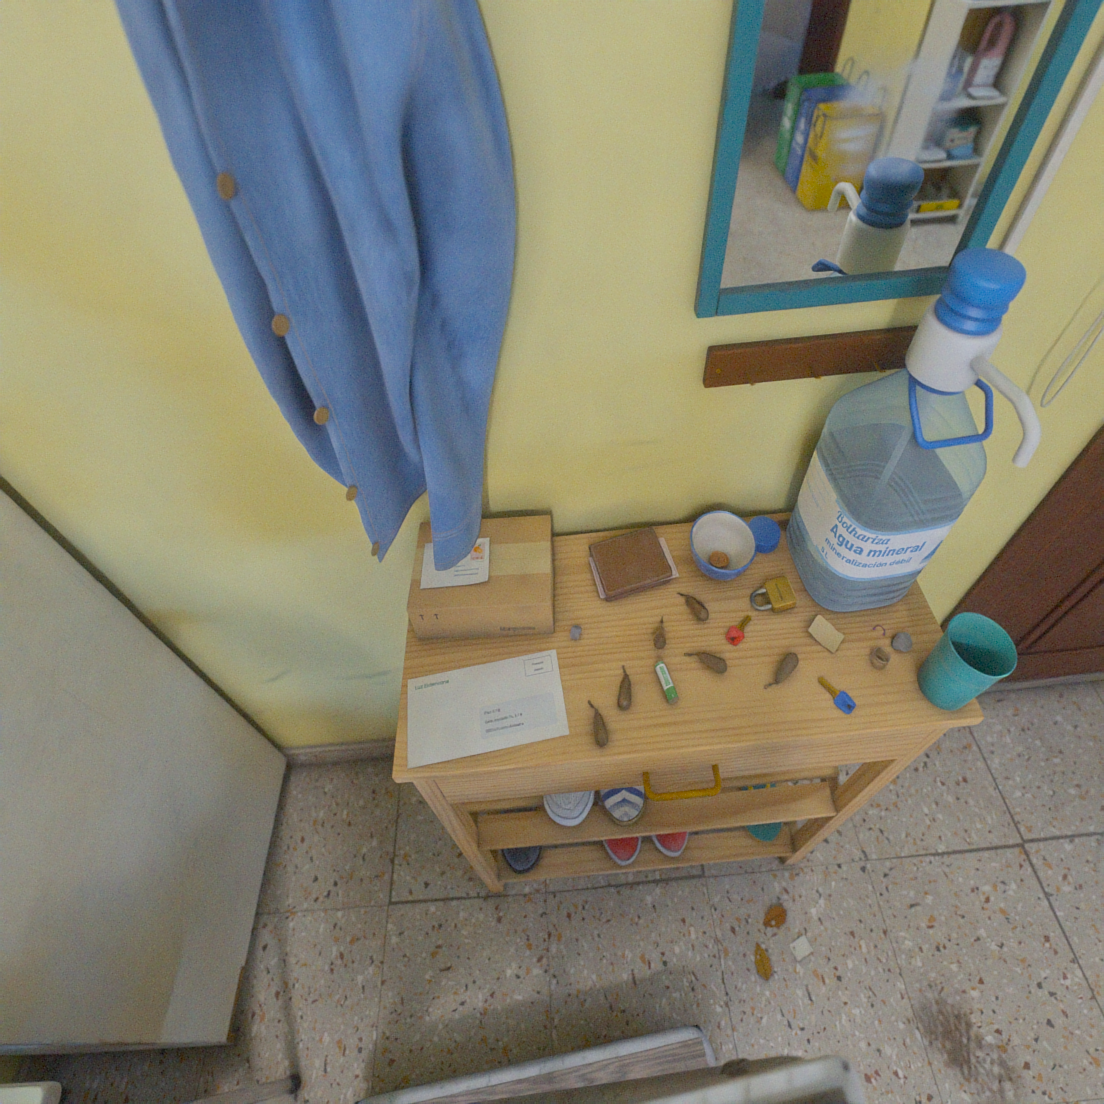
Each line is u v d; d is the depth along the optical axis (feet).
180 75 1.127
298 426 1.983
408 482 2.225
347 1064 3.814
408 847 4.586
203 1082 3.808
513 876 4.099
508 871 4.121
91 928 2.772
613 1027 3.824
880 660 2.425
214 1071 3.839
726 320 2.177
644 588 2.709
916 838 4.325
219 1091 3.775
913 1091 3.511
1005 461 2.828
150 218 1.787
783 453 2.699
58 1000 2.561
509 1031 3.855
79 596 2.863
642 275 2.030
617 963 4.032
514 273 1.997
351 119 1.248
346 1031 3.919
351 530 2.909
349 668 3.924
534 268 1.989
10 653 2.472
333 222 1.449
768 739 2.275
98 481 2.567
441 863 4.499
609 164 1.763
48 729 2.629
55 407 2.269
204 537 2.881
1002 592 3.734
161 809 3.324
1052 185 1.872
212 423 2.376
